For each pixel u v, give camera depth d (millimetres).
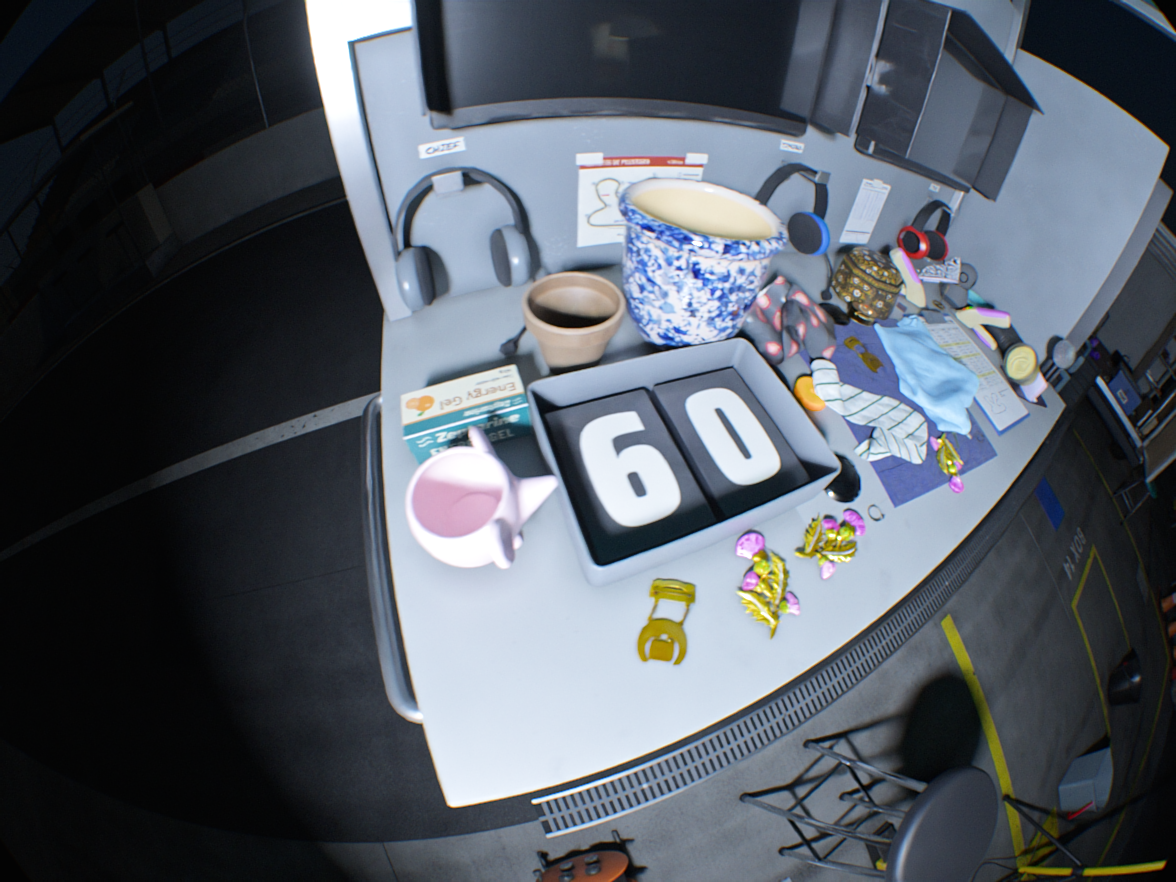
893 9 252
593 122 428
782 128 422
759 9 266
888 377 513
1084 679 767
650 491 368
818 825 549
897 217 718
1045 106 273
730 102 379
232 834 551
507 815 842
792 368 512
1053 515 1425
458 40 247
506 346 487
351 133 314
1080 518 1394
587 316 476
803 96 379
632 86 341
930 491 399
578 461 384
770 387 428
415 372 481
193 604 1067
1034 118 326
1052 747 631
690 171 528
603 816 853
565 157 460
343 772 845
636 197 407
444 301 571
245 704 897
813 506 388
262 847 567
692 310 407
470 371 483
